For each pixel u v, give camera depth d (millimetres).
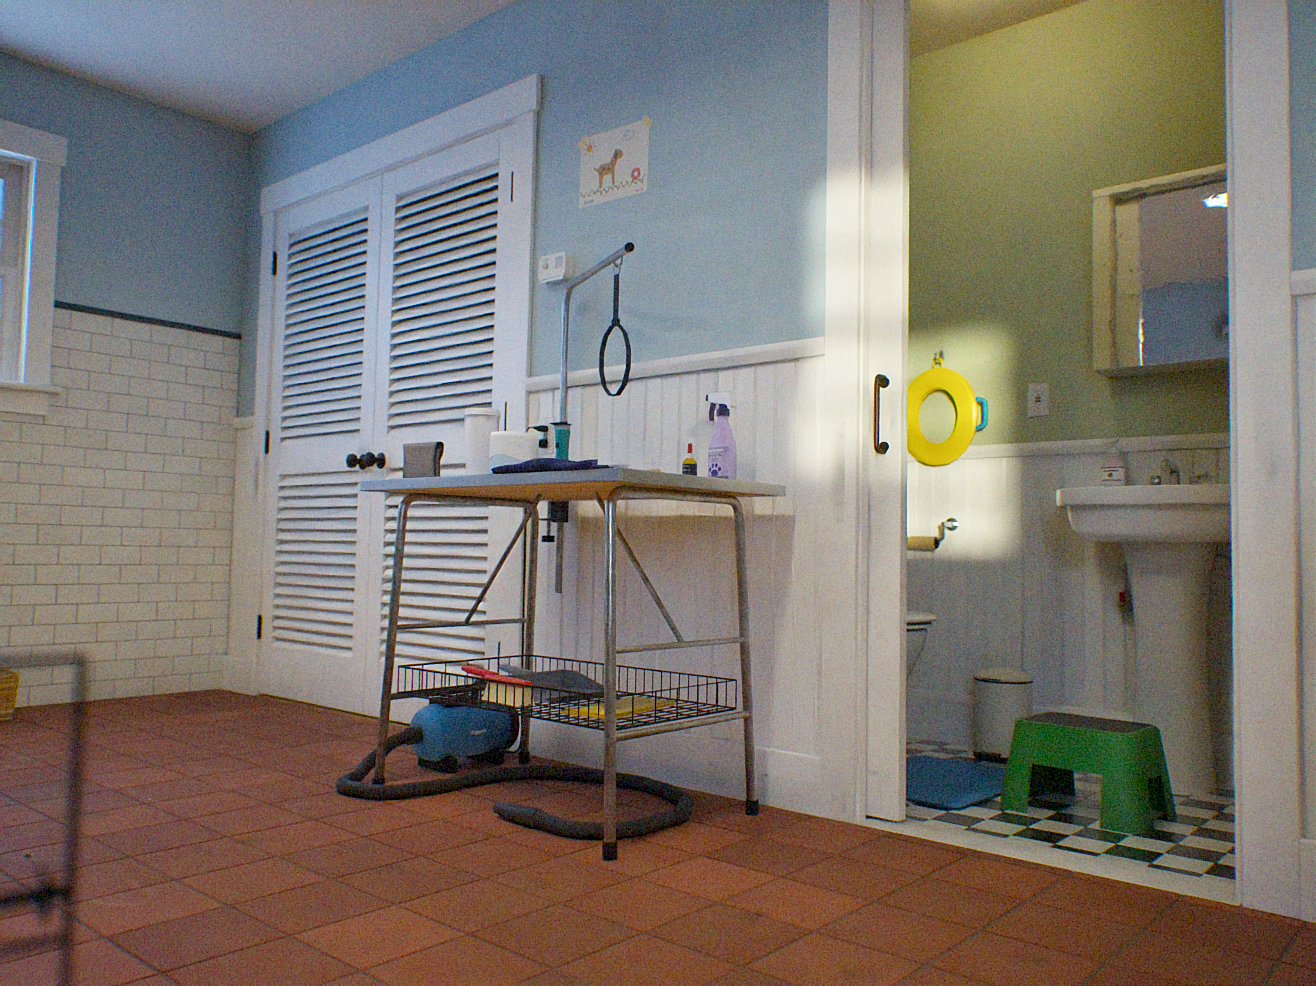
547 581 3170
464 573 3461
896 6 2530
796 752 2551
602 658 3000
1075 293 3321
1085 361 3288
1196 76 3121
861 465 2480
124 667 4129
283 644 4169
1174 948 1686
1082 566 3259
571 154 3208
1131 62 3248
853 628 2448
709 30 2869
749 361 2697
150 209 4247
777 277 2671
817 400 2572
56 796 2533
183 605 4313
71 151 4023
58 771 2805
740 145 2775
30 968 1520
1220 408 3027
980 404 3509
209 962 1554
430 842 2204
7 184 3932
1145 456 3156
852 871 2061
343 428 3962
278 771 2867
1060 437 3326
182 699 4116
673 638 2830
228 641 4447
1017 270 3451
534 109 3307
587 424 3094
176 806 2460
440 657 3495
